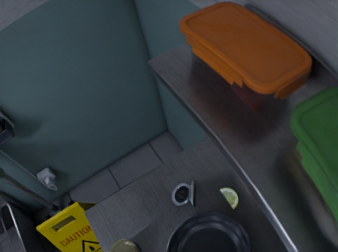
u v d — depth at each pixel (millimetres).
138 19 968
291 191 307
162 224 717
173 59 421
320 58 315
